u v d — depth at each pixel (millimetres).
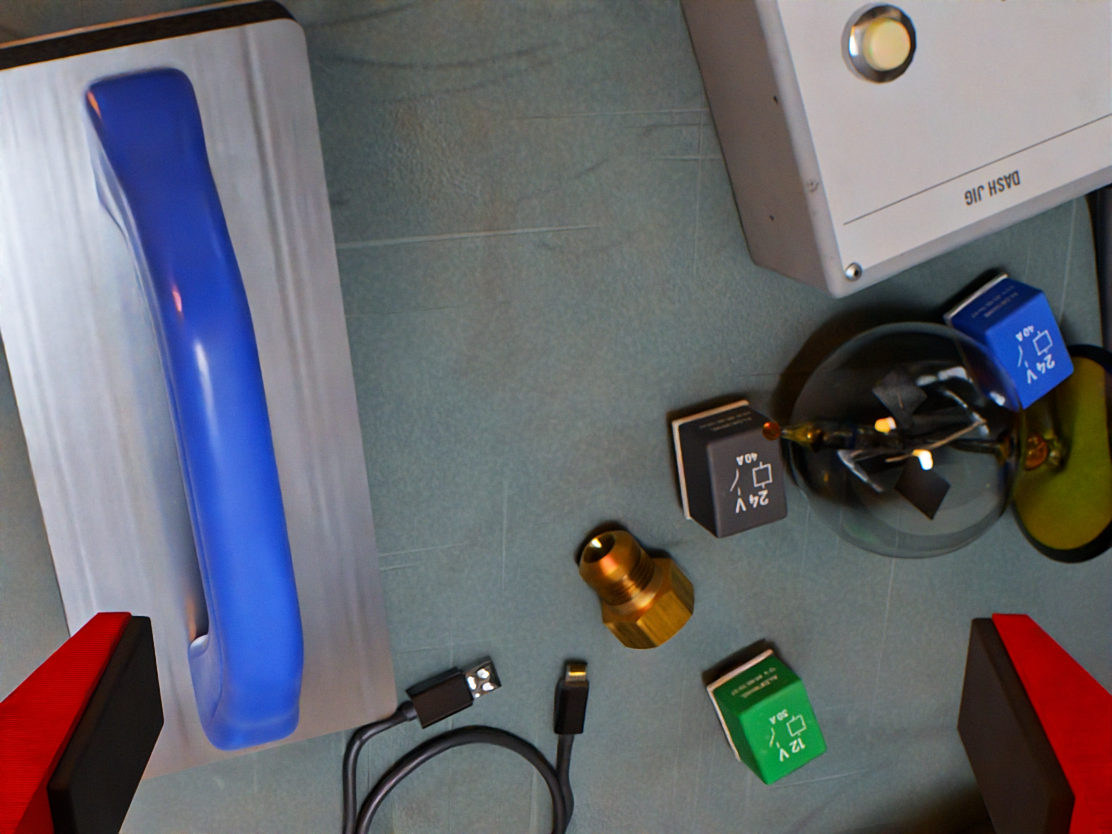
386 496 555
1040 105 479
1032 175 490
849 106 466
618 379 554
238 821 601
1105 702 136
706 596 604
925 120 473
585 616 595
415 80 490
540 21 489
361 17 477
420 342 531
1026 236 564
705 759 639
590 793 633
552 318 538
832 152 472
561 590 588
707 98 513
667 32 500
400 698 593
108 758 149
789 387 571
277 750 591
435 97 494
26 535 531
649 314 545
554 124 506
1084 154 490
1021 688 140
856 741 653
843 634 627
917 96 469
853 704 644
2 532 528
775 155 486
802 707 593
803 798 660
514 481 563
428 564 571
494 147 506
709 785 645
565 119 506
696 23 490
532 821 633
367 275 516
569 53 496
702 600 604
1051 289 576
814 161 472
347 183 501
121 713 154
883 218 486
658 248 535
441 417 546
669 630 573
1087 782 125
